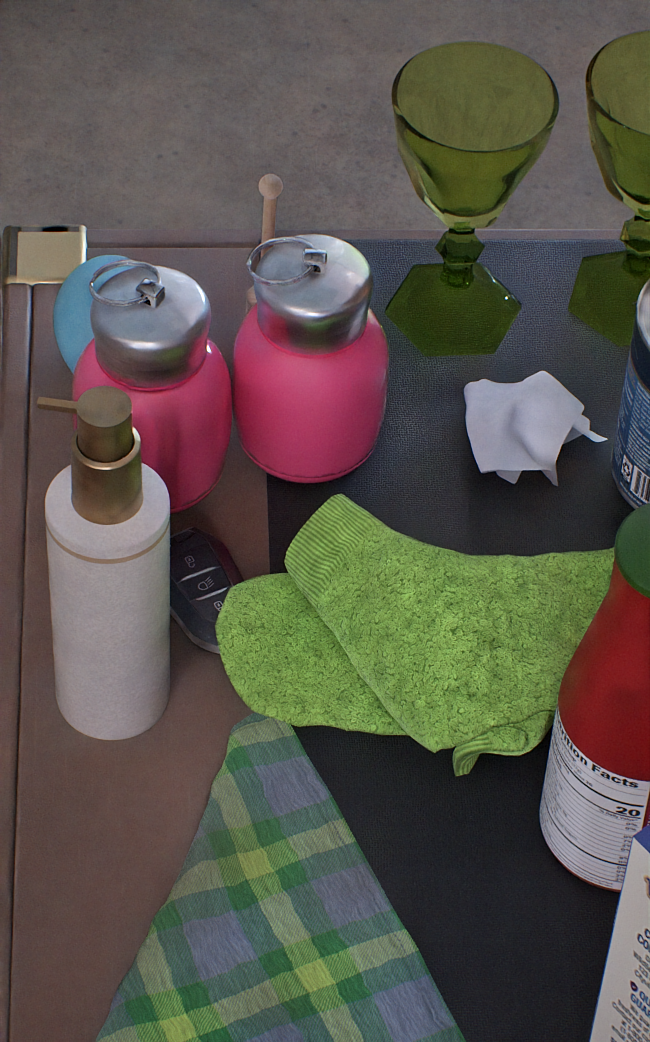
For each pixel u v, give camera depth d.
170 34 2.675
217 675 1.441
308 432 1.472
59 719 1.421
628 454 1.499
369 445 1.504
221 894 1.354
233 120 2.607
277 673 1.429
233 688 1.437
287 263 1.441
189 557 1.469
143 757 1.409
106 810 1.389
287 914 1.352
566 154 2.596
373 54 2.669
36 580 1.474
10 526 1.495
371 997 1.325
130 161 2.569
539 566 1.433
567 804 1.338
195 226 2.522
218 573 1.463
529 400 1.527
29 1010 1.320
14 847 1.377
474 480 1.525
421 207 2.547
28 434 1.539
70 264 1.611
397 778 1.405
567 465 1.534
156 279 1.433
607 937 1.354
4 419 1.541
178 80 2.637
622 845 1.335
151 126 2.598
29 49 2.655
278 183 1.502
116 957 1.339
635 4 2.727
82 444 1.280
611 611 1.256
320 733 1.420
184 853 1.376
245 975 1.330
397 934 1.347
